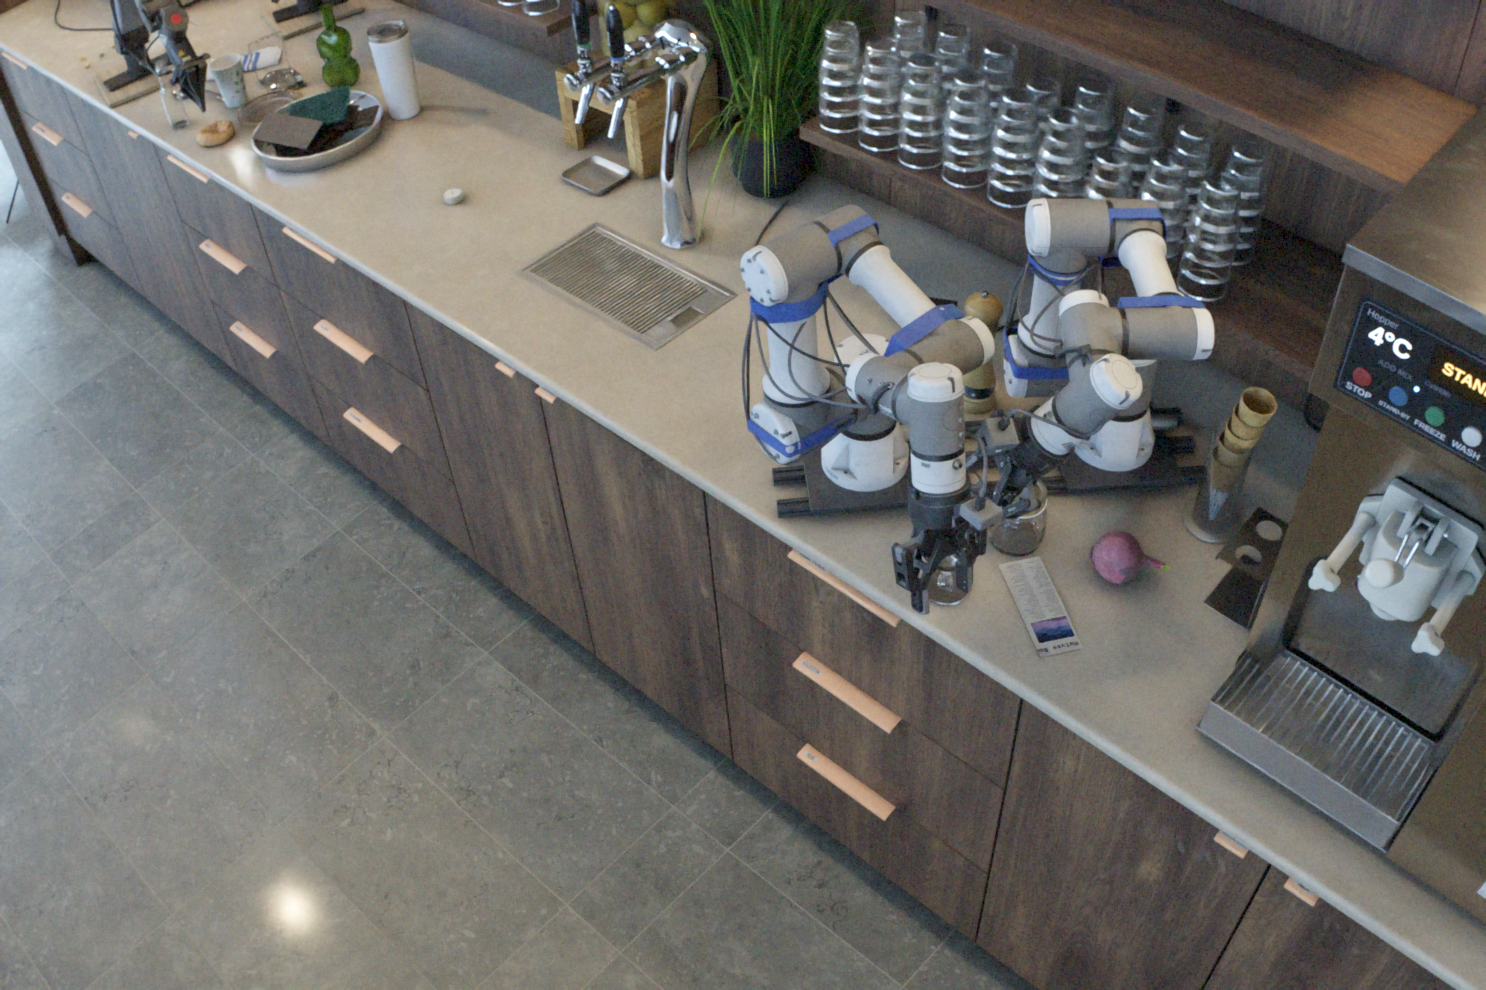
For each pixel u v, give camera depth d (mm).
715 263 2320
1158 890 1846
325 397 3007
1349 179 1745
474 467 2619
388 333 2513
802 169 2418
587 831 2676
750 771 2591
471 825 2685
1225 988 1880
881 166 1983
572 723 2840
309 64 2909
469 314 2247
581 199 2465
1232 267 1806
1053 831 1947
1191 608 1818
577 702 2874
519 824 2686
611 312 2242
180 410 3518
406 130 2670
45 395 3595
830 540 1901
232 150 2667
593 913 2562
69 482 3353
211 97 2839
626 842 2660
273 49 2958
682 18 2471
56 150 3451
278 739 2819
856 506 1906
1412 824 1476
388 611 3041
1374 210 1748
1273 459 2002
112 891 2578
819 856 2637
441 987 2462
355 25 3033
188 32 3093
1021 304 2238
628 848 2652
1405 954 1504
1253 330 1716
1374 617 1529
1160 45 1601
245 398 3537
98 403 3557
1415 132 1483
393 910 2563
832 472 1923
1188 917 1834
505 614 3029
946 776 2068
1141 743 1681
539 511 2525
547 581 2717
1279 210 1862
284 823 2686
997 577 1855
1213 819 1618
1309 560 1491
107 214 3441
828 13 2130
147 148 2873
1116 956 2047
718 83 2528
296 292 2733
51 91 3162
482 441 2512
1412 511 1294
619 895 2586
